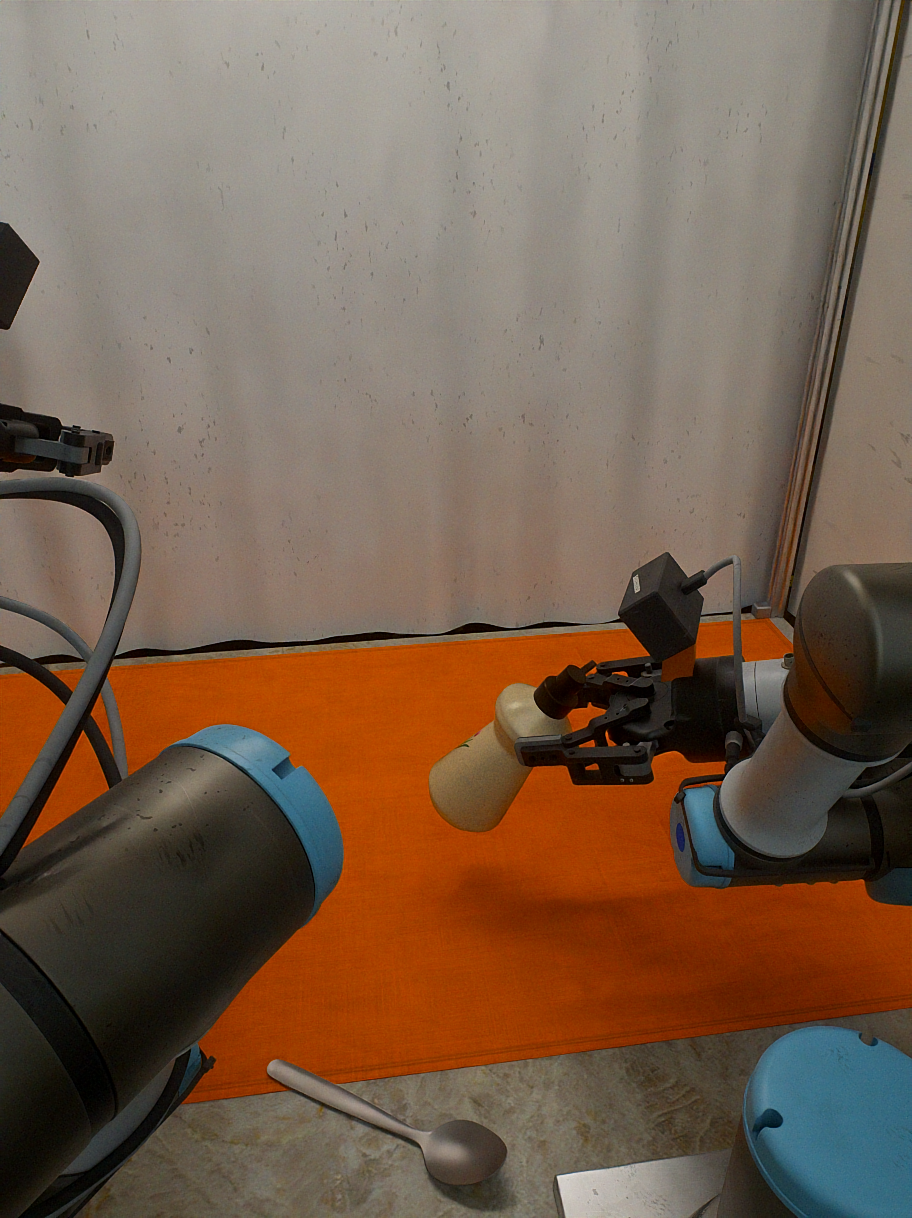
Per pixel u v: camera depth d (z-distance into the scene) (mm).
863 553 1027
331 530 1088
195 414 1005
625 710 626
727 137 933
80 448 501
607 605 1178
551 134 905
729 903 750
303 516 1068
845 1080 378
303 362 984
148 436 997
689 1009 658
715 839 521
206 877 245
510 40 863
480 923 732
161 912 233
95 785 892
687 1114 588
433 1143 569
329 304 961
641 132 910
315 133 880
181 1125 583
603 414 1051
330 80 862
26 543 1047
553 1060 623
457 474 1076
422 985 678
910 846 526
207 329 960
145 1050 225
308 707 1014
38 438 503
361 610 1151
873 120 912
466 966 694
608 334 1007
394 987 677
